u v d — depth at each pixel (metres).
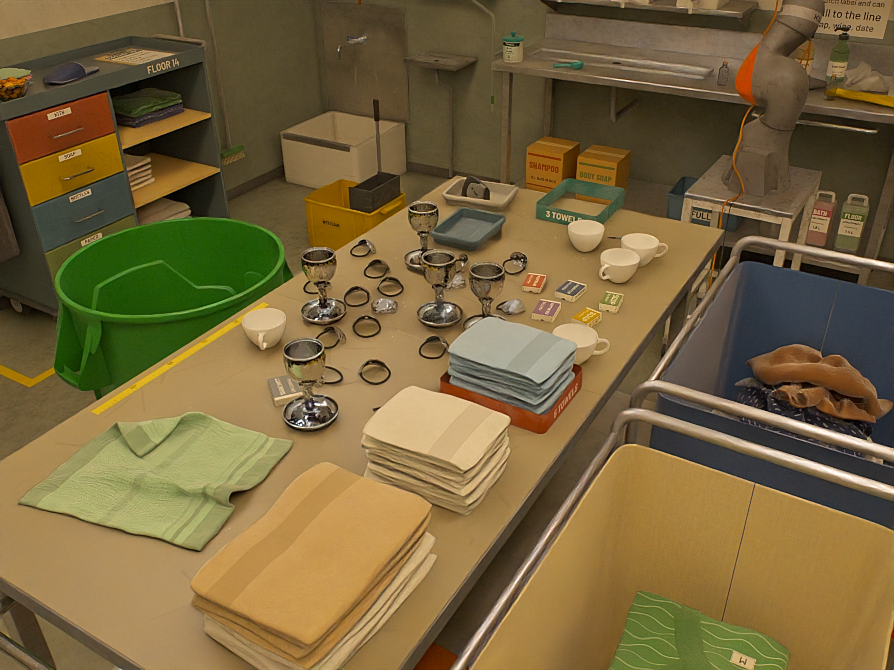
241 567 1.114
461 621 1.915
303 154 4.803
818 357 2.149
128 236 2.533
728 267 2.188
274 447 1.513
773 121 2.810
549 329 1.863
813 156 3.851
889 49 3.483
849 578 1.450
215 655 1.141
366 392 1.666
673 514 1.591
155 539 1.329
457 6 4.445
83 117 3.194
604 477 1.526
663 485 1.570
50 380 3.219
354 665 1.125
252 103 4.706
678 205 3.820
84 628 1.183
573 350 1.588
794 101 2.758
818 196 3.530
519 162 4.683
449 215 2.326
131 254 2.560
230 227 2.585
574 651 1.680
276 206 4.662
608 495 1.587
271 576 1.100
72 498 1.408
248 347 1.816
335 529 1.166
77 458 1.491
